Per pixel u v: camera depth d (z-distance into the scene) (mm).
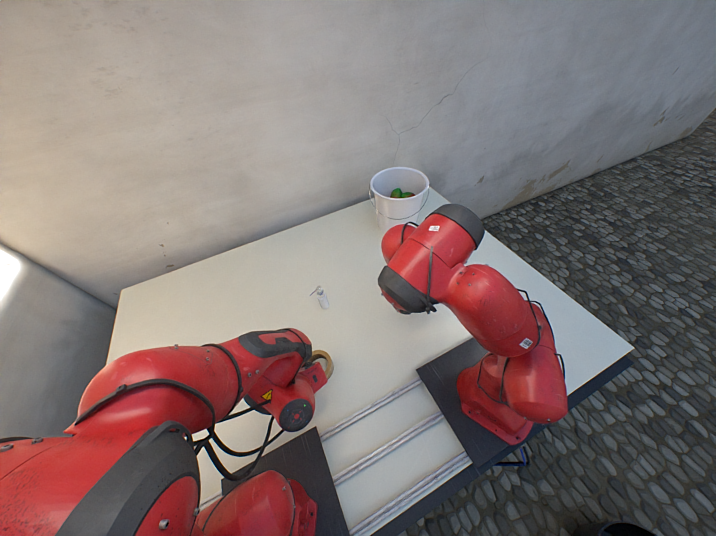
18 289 979
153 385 240
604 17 1395
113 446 191
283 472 699
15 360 886
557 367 470
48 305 1065
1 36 673
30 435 848
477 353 863
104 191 1004
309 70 1005
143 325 1080
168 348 287
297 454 722
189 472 199
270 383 525
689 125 2804
